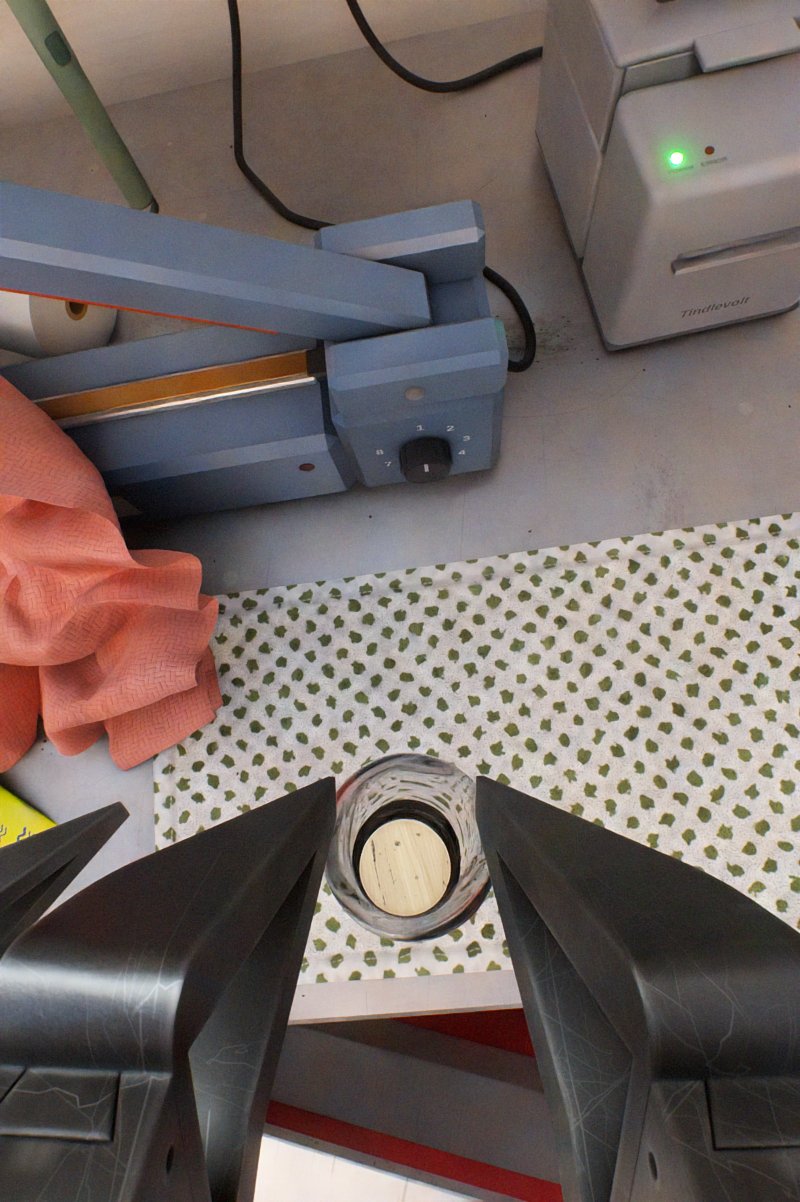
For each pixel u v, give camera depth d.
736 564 0.346
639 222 0.297
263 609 0.376
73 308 0.411
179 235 0.247
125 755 0.350
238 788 0.352
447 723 0.346
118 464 0.334
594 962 0.073
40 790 0.369
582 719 0.337
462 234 0.285
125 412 0.335
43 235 0.225
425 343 0.272
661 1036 0.060
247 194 0.456
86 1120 0.058
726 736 0.326
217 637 0.375
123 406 0.334
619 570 0.354
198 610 0.313
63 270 0.231
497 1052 0.879
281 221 0.446
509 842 0.111
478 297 0.310
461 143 0.442
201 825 0.350
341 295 0.269
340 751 0.350
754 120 0.278
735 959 0.064
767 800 0.316
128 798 0.361
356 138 0.455
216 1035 0.094
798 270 0.339
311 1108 0.818
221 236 0.254
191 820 0.352
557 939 0.087
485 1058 0.853
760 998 0.061
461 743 0.342
